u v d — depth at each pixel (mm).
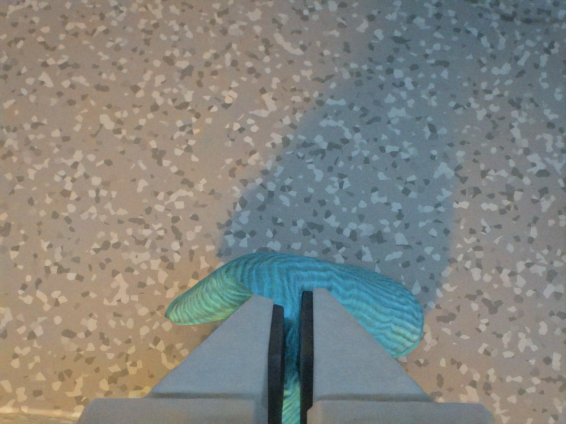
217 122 271
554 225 267
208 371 131
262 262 171
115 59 276
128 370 248
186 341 251
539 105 279
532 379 253
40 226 259
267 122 272
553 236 266
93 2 282
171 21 281
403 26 285
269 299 162
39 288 253
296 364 159
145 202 263
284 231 262
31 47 276
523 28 287
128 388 246
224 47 279
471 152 273
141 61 276
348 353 137
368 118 274
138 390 246
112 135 269
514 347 255
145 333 251
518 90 280
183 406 113
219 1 284
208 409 112
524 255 263
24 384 245
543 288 261
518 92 280
